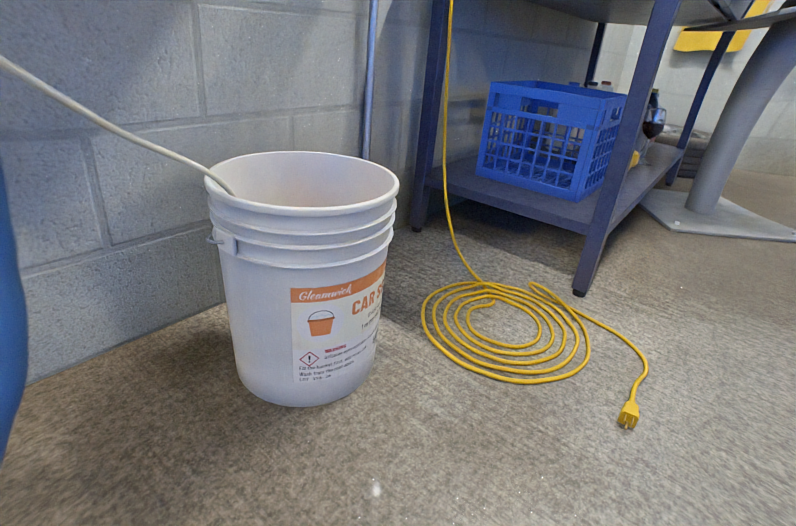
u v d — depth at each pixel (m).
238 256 0.608
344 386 0.746
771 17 1.425
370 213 0.615
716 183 1.762
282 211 0.554
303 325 0.649
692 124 2.085
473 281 1.148
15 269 0.358
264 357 0.687
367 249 0.643
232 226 0.598
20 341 0.369
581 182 1.183
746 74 1.627
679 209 1.854
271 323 0.649
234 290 0.659
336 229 0.590
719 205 1.964
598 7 1.427
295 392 0.713
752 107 1.632
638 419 0.732
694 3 1.200
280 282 0.612
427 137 1.281
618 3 1.271
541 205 1.164
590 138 1.135
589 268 1.092
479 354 0.888
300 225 0.571
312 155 0.813
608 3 1.294
